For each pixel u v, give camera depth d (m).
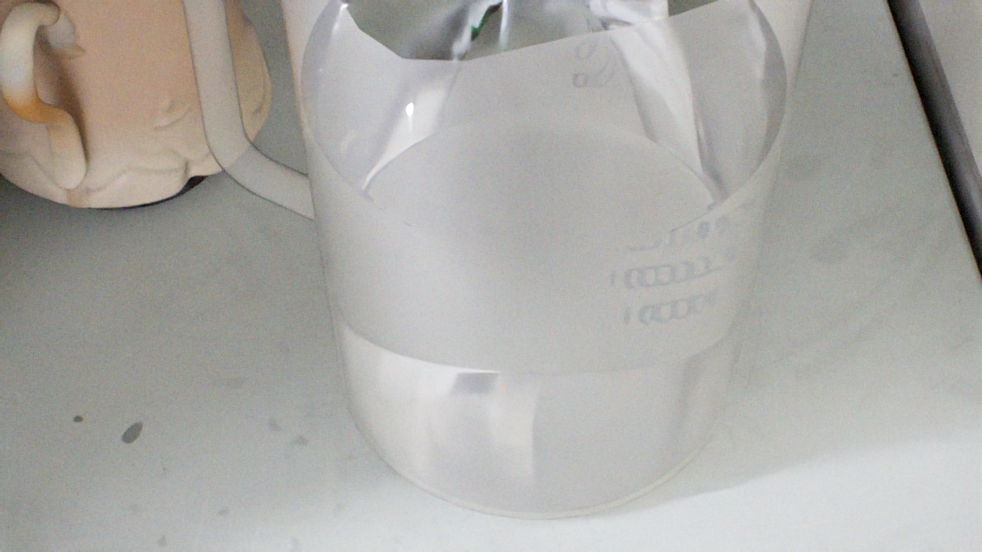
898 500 0.597
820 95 0.692
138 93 0.623
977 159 0.663
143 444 0.608
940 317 0.637
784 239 0.655
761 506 0.596
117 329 0.633
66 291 0.641
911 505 0.596
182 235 0.655
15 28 0.579
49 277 0.644
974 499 0.598
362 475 0.602
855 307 0.639
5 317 0.635
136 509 0.595
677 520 0.593
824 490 0.599
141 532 0.590
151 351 0.628
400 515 0.594
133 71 0.618
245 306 0.638
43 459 0.605
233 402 0.617
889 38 0.707
